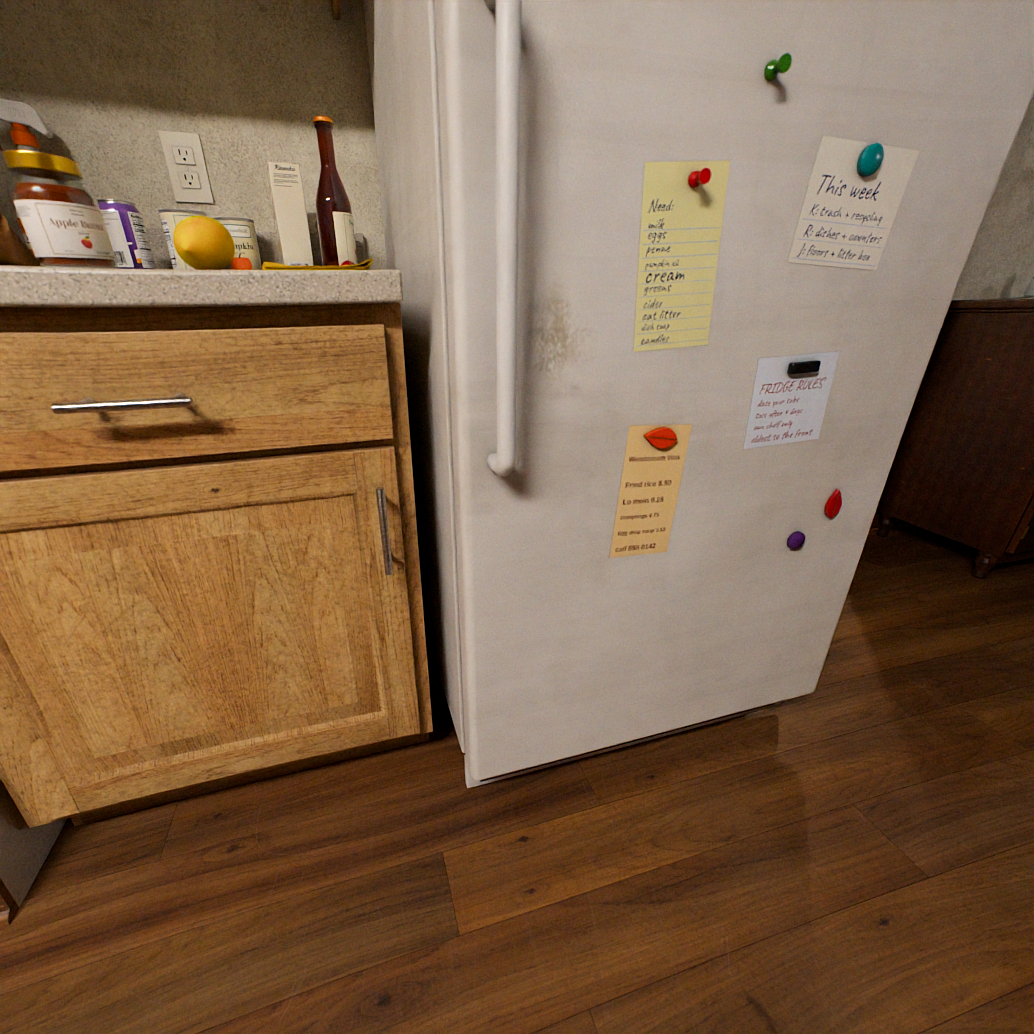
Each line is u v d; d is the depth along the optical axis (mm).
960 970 733
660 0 494
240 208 1048
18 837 824
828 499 836
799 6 531
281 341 623
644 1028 669
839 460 809
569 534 717
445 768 1030
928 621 1474
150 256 909
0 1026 689
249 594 745
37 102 915
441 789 986
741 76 541
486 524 673
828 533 871
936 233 688
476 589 710
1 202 951
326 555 755
